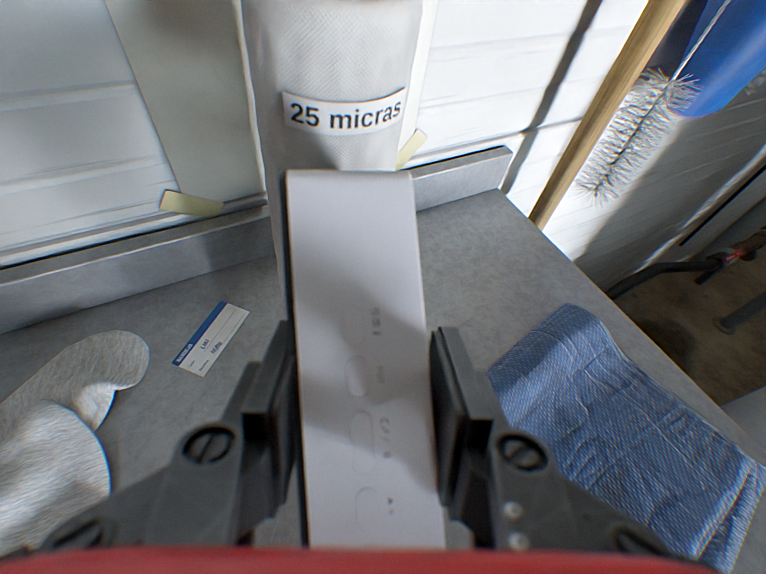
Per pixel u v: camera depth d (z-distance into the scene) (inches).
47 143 9.14
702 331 59.36
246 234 13.32
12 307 11.13
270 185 6.92
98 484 9.50
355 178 4.04
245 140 11.40
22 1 7.26
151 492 2.69
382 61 4.96
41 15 7.51
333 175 4.03
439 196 17.06
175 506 2.38
